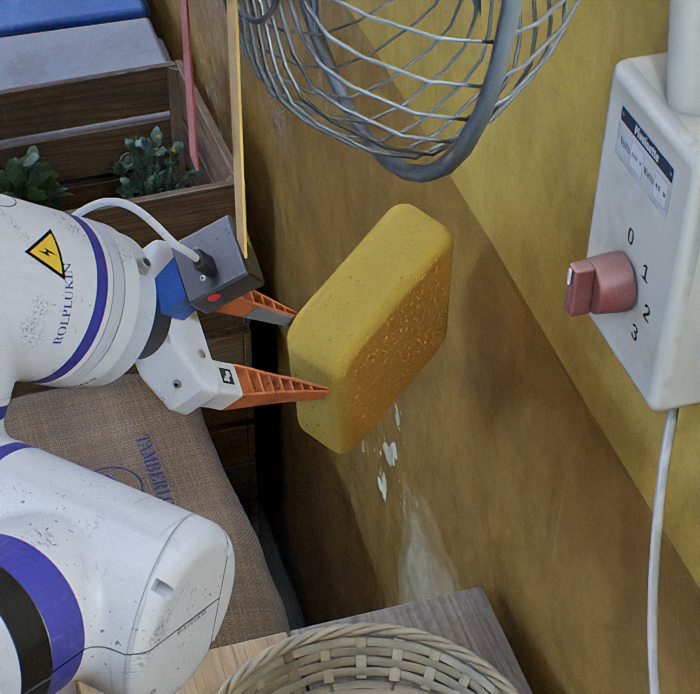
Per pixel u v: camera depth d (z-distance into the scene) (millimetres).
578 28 961
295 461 2147
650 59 774
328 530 2015
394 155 606
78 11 2395
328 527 2011
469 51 1158
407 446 1549
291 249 1907
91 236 877
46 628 718
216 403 982
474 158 1193
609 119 792
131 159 1992
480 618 1309
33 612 712
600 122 956
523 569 1267
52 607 725
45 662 713
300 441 2085
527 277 1130
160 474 1781
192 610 784
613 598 1085
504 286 1182
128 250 897
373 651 1255
